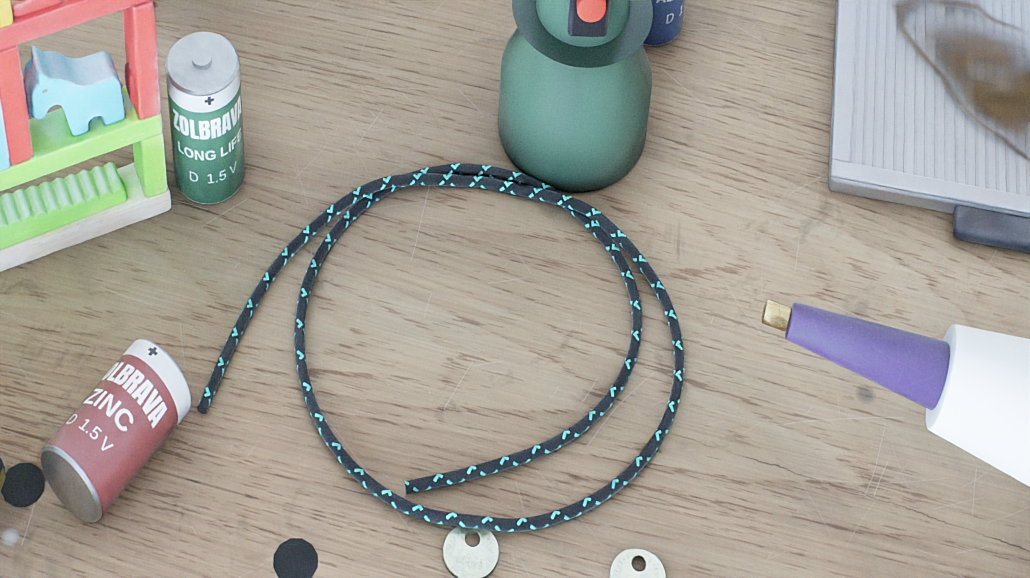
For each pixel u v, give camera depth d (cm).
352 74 95.6
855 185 92.6
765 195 92.8
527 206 91.6
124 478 80.0
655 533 82.1
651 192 92.5
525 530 81.5
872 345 73.0
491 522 81.1
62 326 86.3
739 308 89.0
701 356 87.4
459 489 82.8
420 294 88.4
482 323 87.7
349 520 81.6
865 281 90.3
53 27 80.6
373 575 80.2
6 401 83.9
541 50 88.0
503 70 91.7
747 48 98.2
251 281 88.3
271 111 94.0
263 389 85.0
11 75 81.1
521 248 90.2
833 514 83.1
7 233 86.7
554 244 90.4
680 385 85.7
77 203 87.7
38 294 87.2
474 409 85.1
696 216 91.9
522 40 90.4
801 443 85.1
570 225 91.1
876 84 96.0
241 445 83.4
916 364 72.8
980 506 83.8
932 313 89.5
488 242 90.3
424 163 92.7
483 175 92.1
